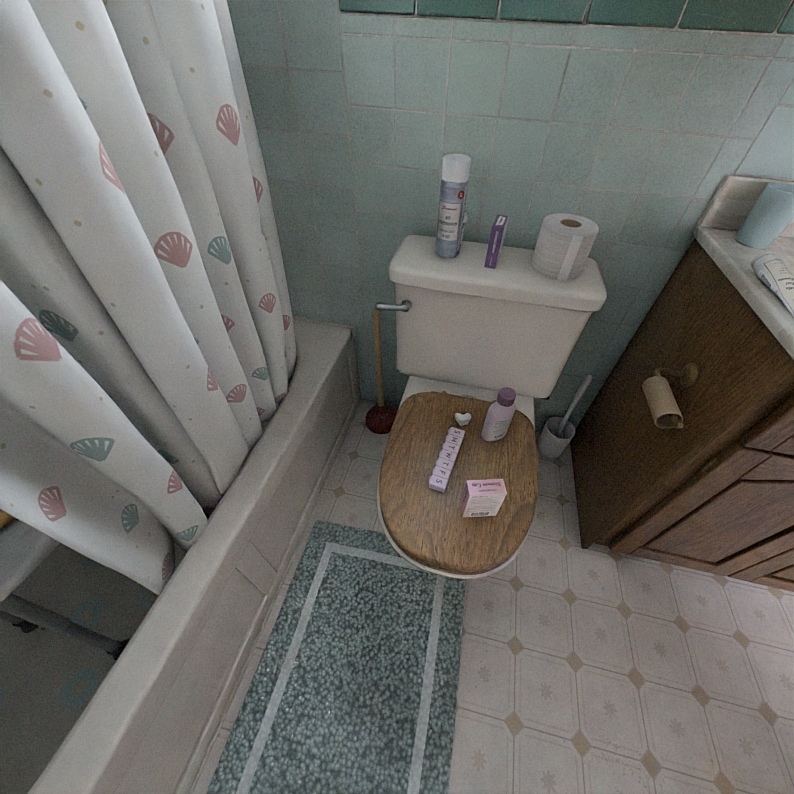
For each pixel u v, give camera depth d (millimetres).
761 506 708
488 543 670
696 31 591
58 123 307
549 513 1176
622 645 930
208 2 450
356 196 904
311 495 1128
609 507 971
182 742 689
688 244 818
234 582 771
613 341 1042
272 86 775
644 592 1020
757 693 872
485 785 750
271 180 922
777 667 909
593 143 725
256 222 645
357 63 715
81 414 409
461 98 719
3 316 317
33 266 369
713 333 687
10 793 672
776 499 683
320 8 670
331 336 1181
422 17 649
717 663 911
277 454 856
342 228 974
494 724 816
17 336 330
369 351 1290
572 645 926
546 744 796
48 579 922
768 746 807
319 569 1021
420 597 980
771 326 541
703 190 741
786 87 614
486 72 683
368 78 729
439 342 918
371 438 1361
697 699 860
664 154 712
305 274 1109
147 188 439
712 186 733
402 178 850
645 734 814
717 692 870
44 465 440
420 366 998
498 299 779
